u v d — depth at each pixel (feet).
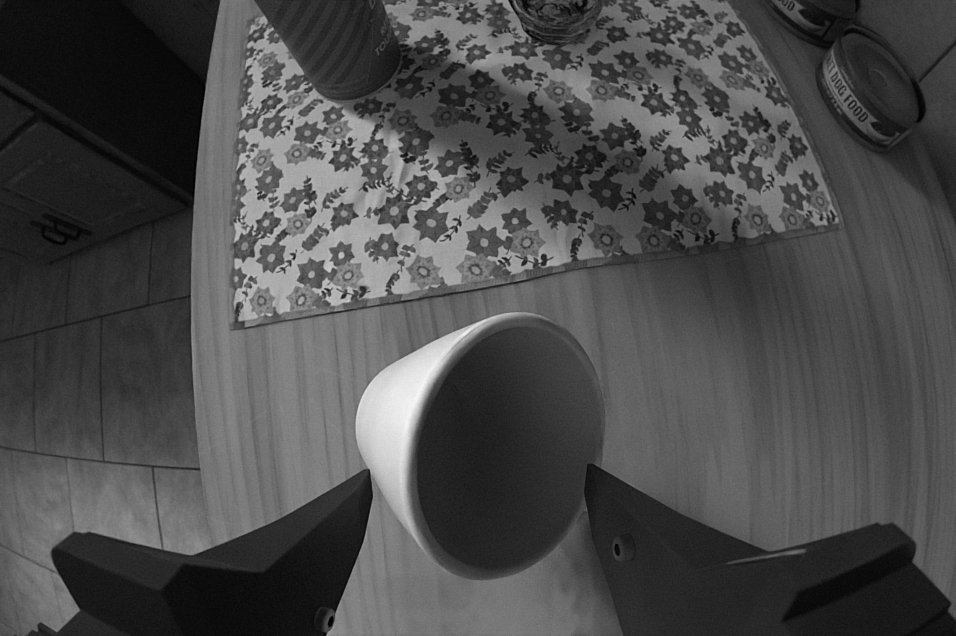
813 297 0.527
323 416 0.736
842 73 0.476
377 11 0.679
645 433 0.584
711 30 0.667
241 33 1.033
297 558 0.247
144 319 3.627
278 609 0.220
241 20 1.051
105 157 2.496
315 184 0.836
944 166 0.430
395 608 0.627
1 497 3.954
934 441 0.358
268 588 0.214
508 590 0.585
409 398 0.302
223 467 0.769
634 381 0.607
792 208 0.563
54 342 4.016
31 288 4.385
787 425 0.505
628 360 0.616
